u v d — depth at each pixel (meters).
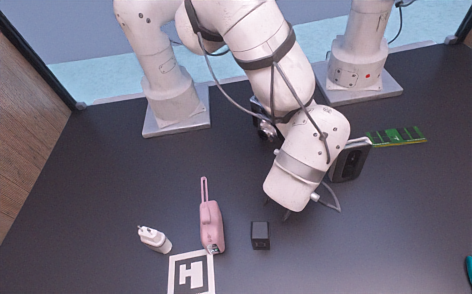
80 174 0.601
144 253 0.459
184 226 0.482
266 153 0.572
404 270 0.393
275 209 0.481
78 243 0.489
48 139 0.663
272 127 0.556
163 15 0.514
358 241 0.426
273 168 0.403
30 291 0.446
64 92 0.722
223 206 0.499
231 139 0.614
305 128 0.356
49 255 0.482
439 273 0.387
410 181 0.485
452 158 0.507
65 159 0.640
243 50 0.320
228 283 0.409
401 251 0.410
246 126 0.636
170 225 0.487
